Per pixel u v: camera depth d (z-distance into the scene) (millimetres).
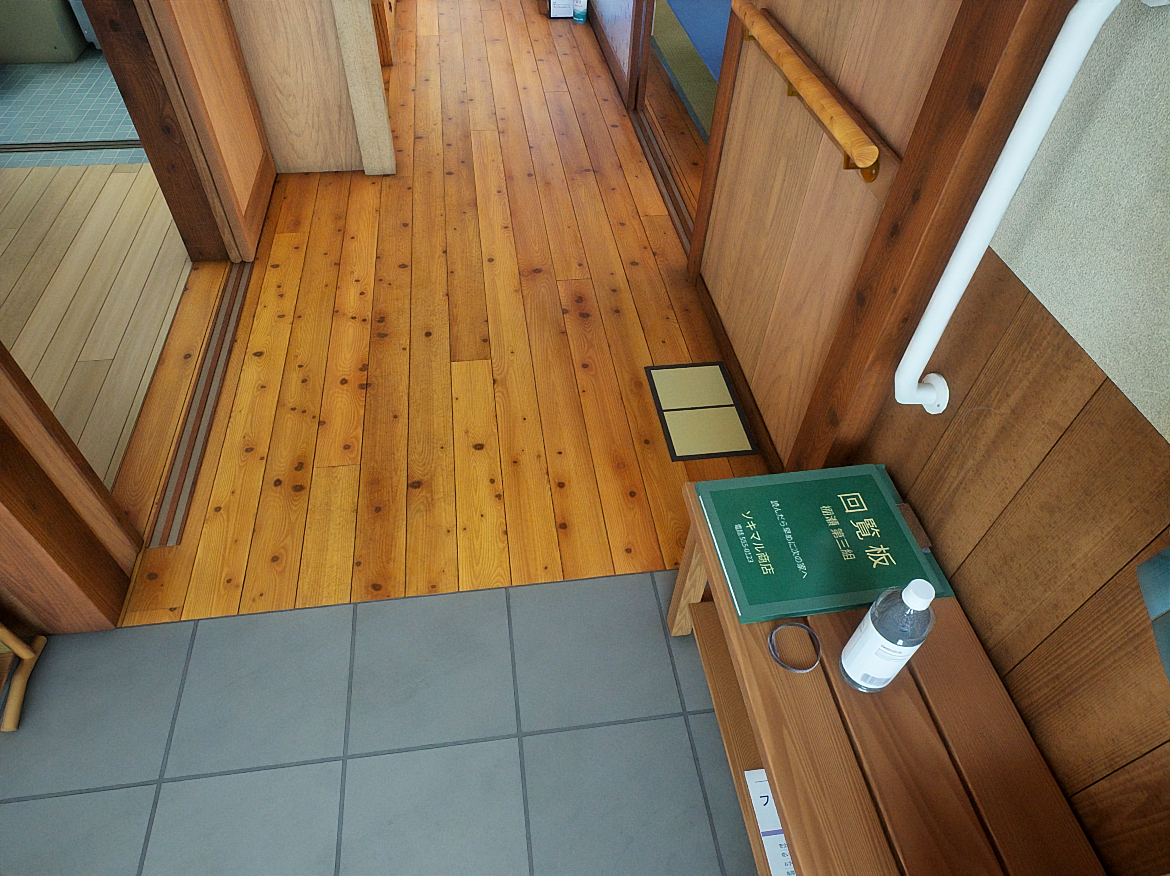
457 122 2865
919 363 988
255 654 1371
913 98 1061
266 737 1270
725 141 1846
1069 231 803
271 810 1193
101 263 2175
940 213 945
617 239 2348
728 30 1742
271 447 1714
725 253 1914
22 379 1171
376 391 1850
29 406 1192
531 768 1250
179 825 1174
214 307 2053
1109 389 768
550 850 1167
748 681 949
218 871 1133
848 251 1282
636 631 1427
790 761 883
